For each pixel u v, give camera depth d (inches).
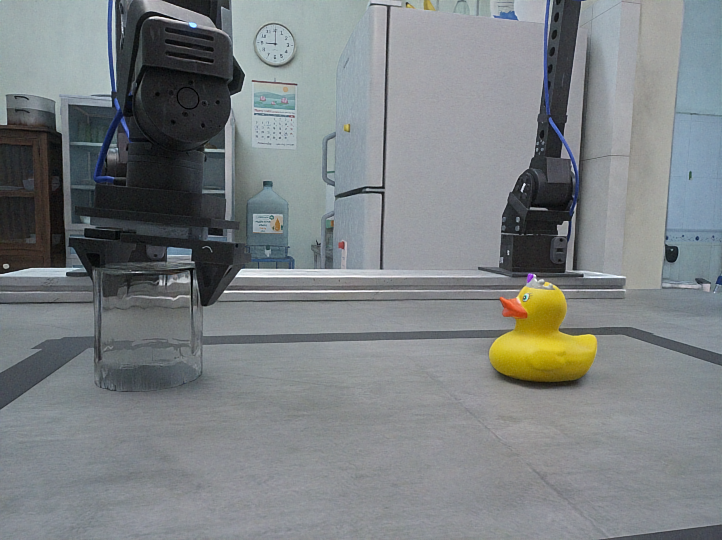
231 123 117.35
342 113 64.01
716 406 14.29
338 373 16.52
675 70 54.60
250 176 136.71
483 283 33.92
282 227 127.61
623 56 52.85
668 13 53.80
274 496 9.04
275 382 15.44
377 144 51.70
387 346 20.34
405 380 15.95
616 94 53.09
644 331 24.60
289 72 136.28
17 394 13.87
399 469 10.14
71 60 125.49
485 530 8.18
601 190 55.09
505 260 37.07
